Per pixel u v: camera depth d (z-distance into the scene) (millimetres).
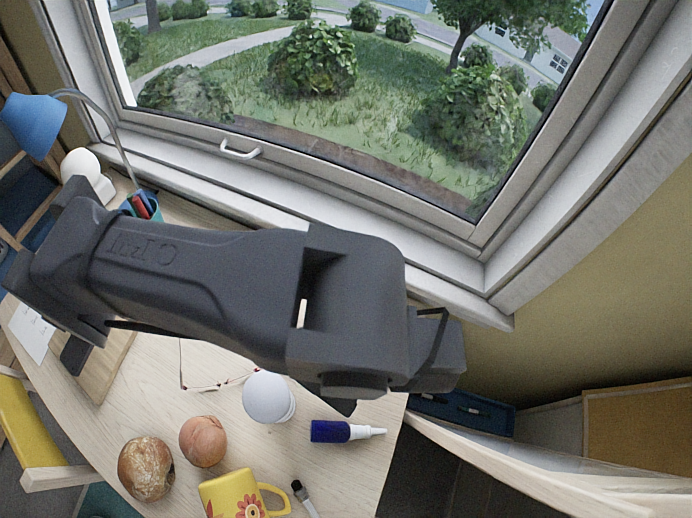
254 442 331
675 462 205
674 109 101
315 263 133
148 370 346
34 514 379
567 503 87
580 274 310
